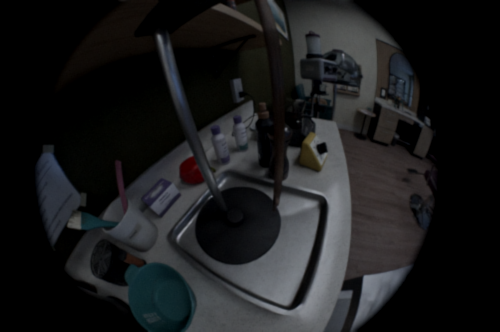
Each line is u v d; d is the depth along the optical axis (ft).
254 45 1.418
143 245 0.672
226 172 1.160
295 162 1.210
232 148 1.619
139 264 0.567
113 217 0.658
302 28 4.372
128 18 0.175
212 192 0.662
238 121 1.291
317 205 0.796
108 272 0.363
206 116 1.589
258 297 0.438
